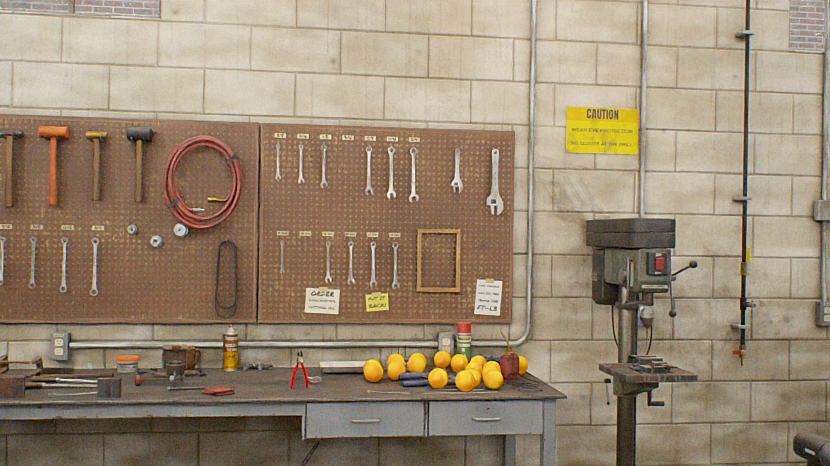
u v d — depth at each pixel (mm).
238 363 3719
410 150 3754
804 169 4093
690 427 4014
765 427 4069
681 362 4008
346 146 3702
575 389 3936
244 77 3719
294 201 3727
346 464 3788
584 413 3942
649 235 3315
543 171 3911
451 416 3131
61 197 3590
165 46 3672
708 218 4024
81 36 3623
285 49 3744
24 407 2935
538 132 3907
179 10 3679
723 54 4033
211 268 3678
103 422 3641
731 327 4042
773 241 4071
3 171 3557
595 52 3944
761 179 4061
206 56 3696
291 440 3754
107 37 3638
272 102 3736
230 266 3689
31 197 3573
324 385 3294
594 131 3941
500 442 3886
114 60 3643
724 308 4037
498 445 3884
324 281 3746
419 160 3804
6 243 3560
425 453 3837
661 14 3989
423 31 3830
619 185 3962
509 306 3864
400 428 3105
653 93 3983
